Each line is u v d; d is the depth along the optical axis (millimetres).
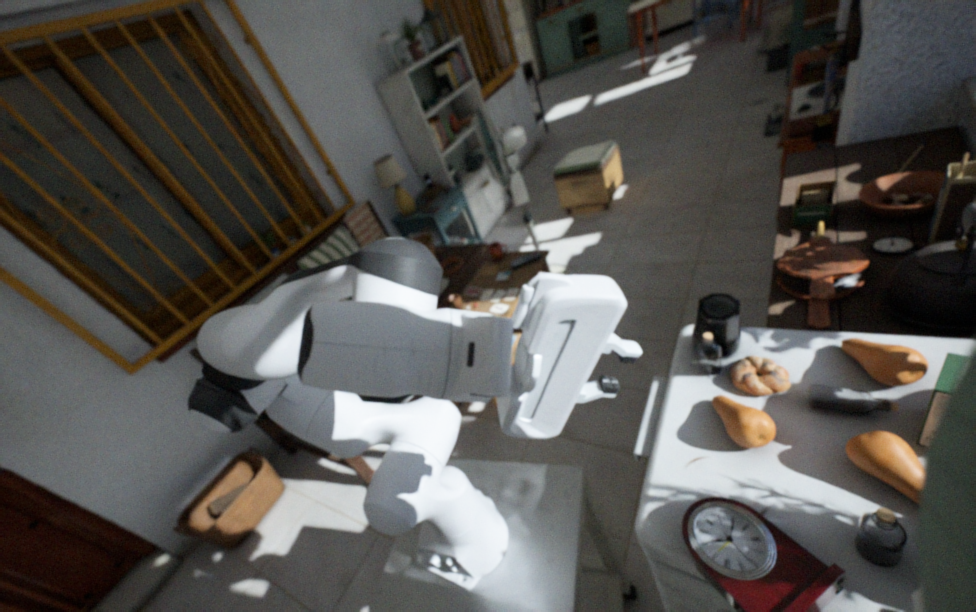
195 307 2308
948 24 1227
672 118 4225
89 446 1938
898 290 887
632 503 1595
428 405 811
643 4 5229
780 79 3941
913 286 861
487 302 2191
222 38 2245
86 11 1892
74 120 1817
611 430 1847
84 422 1920
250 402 686
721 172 3130
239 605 1906
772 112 3349
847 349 812
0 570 1899
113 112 1906
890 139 1387
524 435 456
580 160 3234
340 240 2638
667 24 6582
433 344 360
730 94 4120
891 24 1265
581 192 3318
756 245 2411
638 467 1686
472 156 3849
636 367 2055
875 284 1003
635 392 1950
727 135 3525
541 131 5569
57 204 1784
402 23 3278
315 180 2659
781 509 676
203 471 2292
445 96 3368
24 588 1958
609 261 2804
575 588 844
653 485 763
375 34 3075
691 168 3339
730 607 712
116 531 2148
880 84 1349
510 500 1021
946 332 869
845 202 1242
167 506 2179
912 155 1294
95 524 2086
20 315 1763
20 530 1922
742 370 840
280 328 550
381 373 351
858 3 2040
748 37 5138
